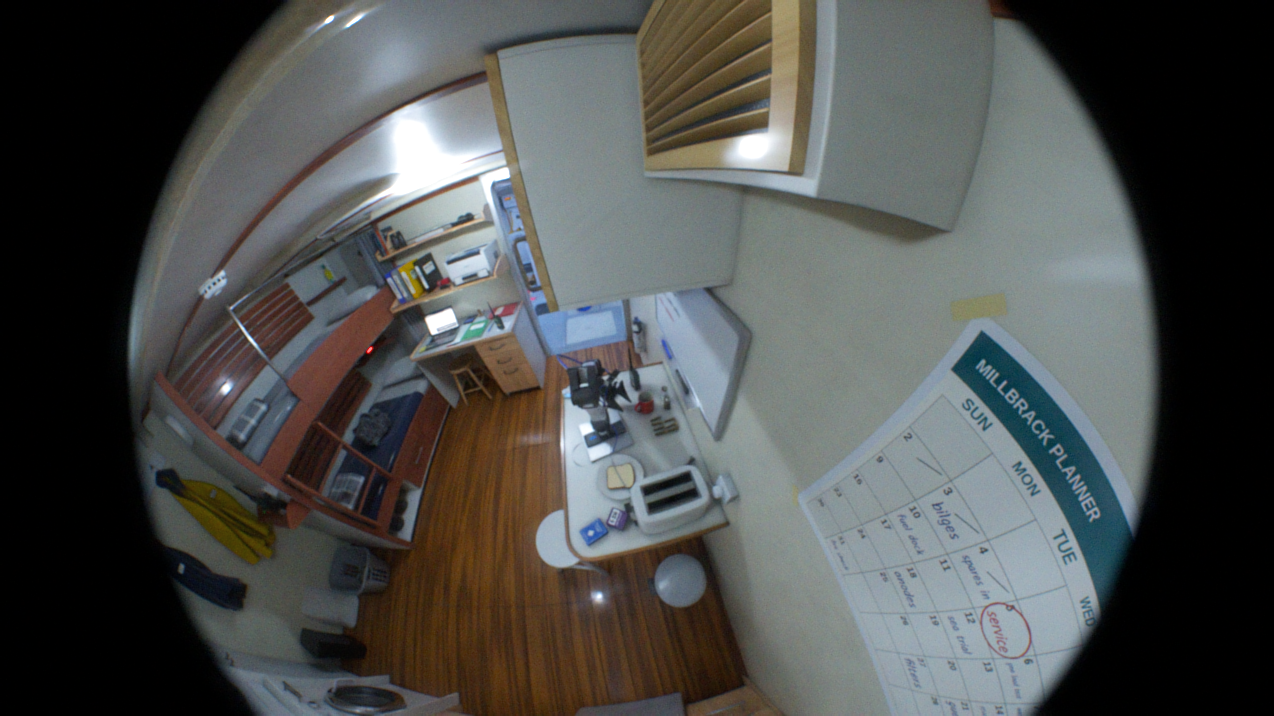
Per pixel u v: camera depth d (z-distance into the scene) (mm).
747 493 623
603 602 1115
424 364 1883
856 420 257
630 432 1128
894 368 196
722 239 428
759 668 599
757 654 619
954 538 118
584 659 878
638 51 167
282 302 815
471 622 958
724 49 76
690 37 93
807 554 370
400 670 601
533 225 342
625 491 918
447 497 1568
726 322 549
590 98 232
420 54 103
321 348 866
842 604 265
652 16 110
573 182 311
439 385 2065
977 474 107
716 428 739
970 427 117
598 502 898
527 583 1178
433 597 1023
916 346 166
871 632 192
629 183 330
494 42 140
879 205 87
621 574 1232
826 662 270
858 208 187
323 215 434
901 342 183
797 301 328
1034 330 58
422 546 1264
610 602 1115
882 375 212
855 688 179
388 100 152
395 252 1373
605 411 1023
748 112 86
